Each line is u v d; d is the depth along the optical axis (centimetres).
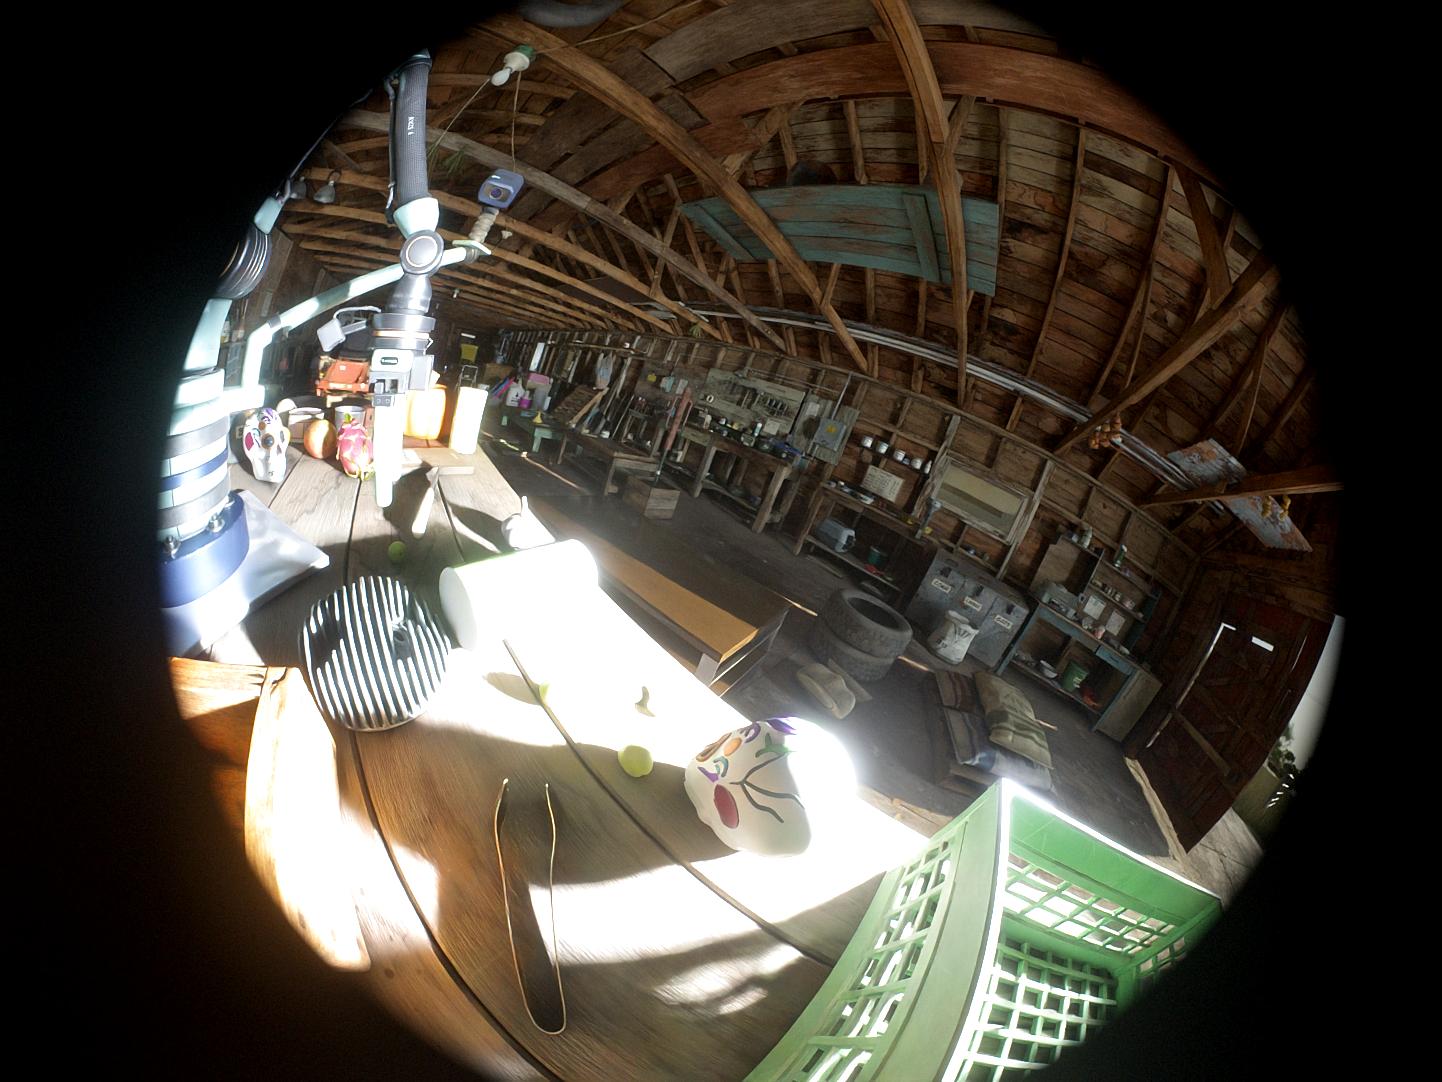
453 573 21.6
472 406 60.8
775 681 165.6
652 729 26.3
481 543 38.7
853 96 106.0
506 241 235.8
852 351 326.0
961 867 11.1
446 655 19.9
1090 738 202.1
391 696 14.5
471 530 40.1
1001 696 149.4
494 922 7.4
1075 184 76.1
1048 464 286.1
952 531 358.9
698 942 11.1
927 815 105.4
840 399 403.5
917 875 14.5
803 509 455.5
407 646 18.2
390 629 15.9
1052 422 263.5
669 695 31.0
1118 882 7.1
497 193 25.7
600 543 130.0
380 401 17.0
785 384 456.1
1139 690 192.1
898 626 201.8
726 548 323.2
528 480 280.2
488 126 89.6
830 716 151.0
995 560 333.5
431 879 7.3
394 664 16.2
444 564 31.1
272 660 8.1
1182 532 192.5
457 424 60.4
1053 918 11.5
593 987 6.5
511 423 480.0
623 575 115.3
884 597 354.7
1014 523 312.9
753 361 480.0
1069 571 278.3
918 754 142.7
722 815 15.2
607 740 23.3
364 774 9.4
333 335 11.4
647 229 357.1
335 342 12.0
